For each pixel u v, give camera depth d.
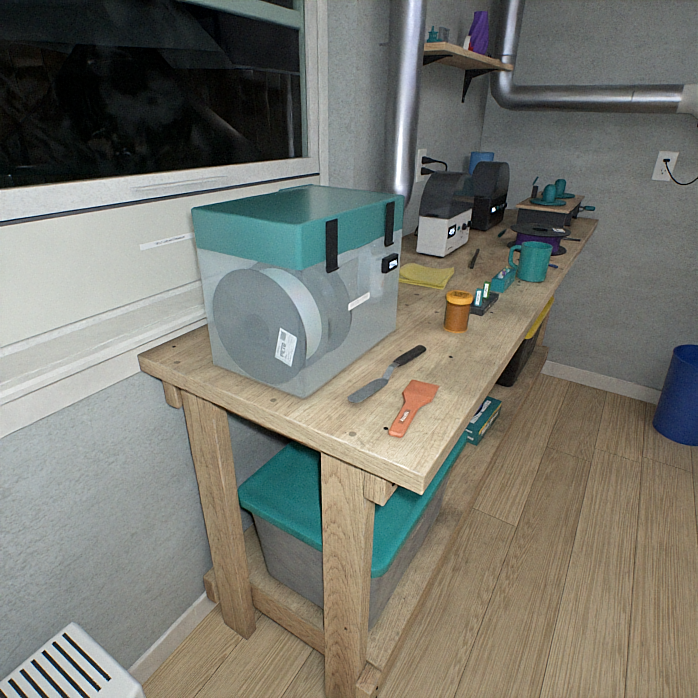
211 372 0.804
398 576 1.128
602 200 2.067
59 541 0.839
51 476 0.793
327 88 1.289
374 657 1.006
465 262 1.434
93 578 0.927
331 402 0.728
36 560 0.810
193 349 0.880
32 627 0.838
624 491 1.741
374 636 1.046
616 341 2.268
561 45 1.928
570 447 1.967
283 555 1.080
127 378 0.873
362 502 0.736
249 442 1.259
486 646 1.223
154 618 1.115
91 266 0.855
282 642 1.222
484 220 1.795
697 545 1.527
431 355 0.877
